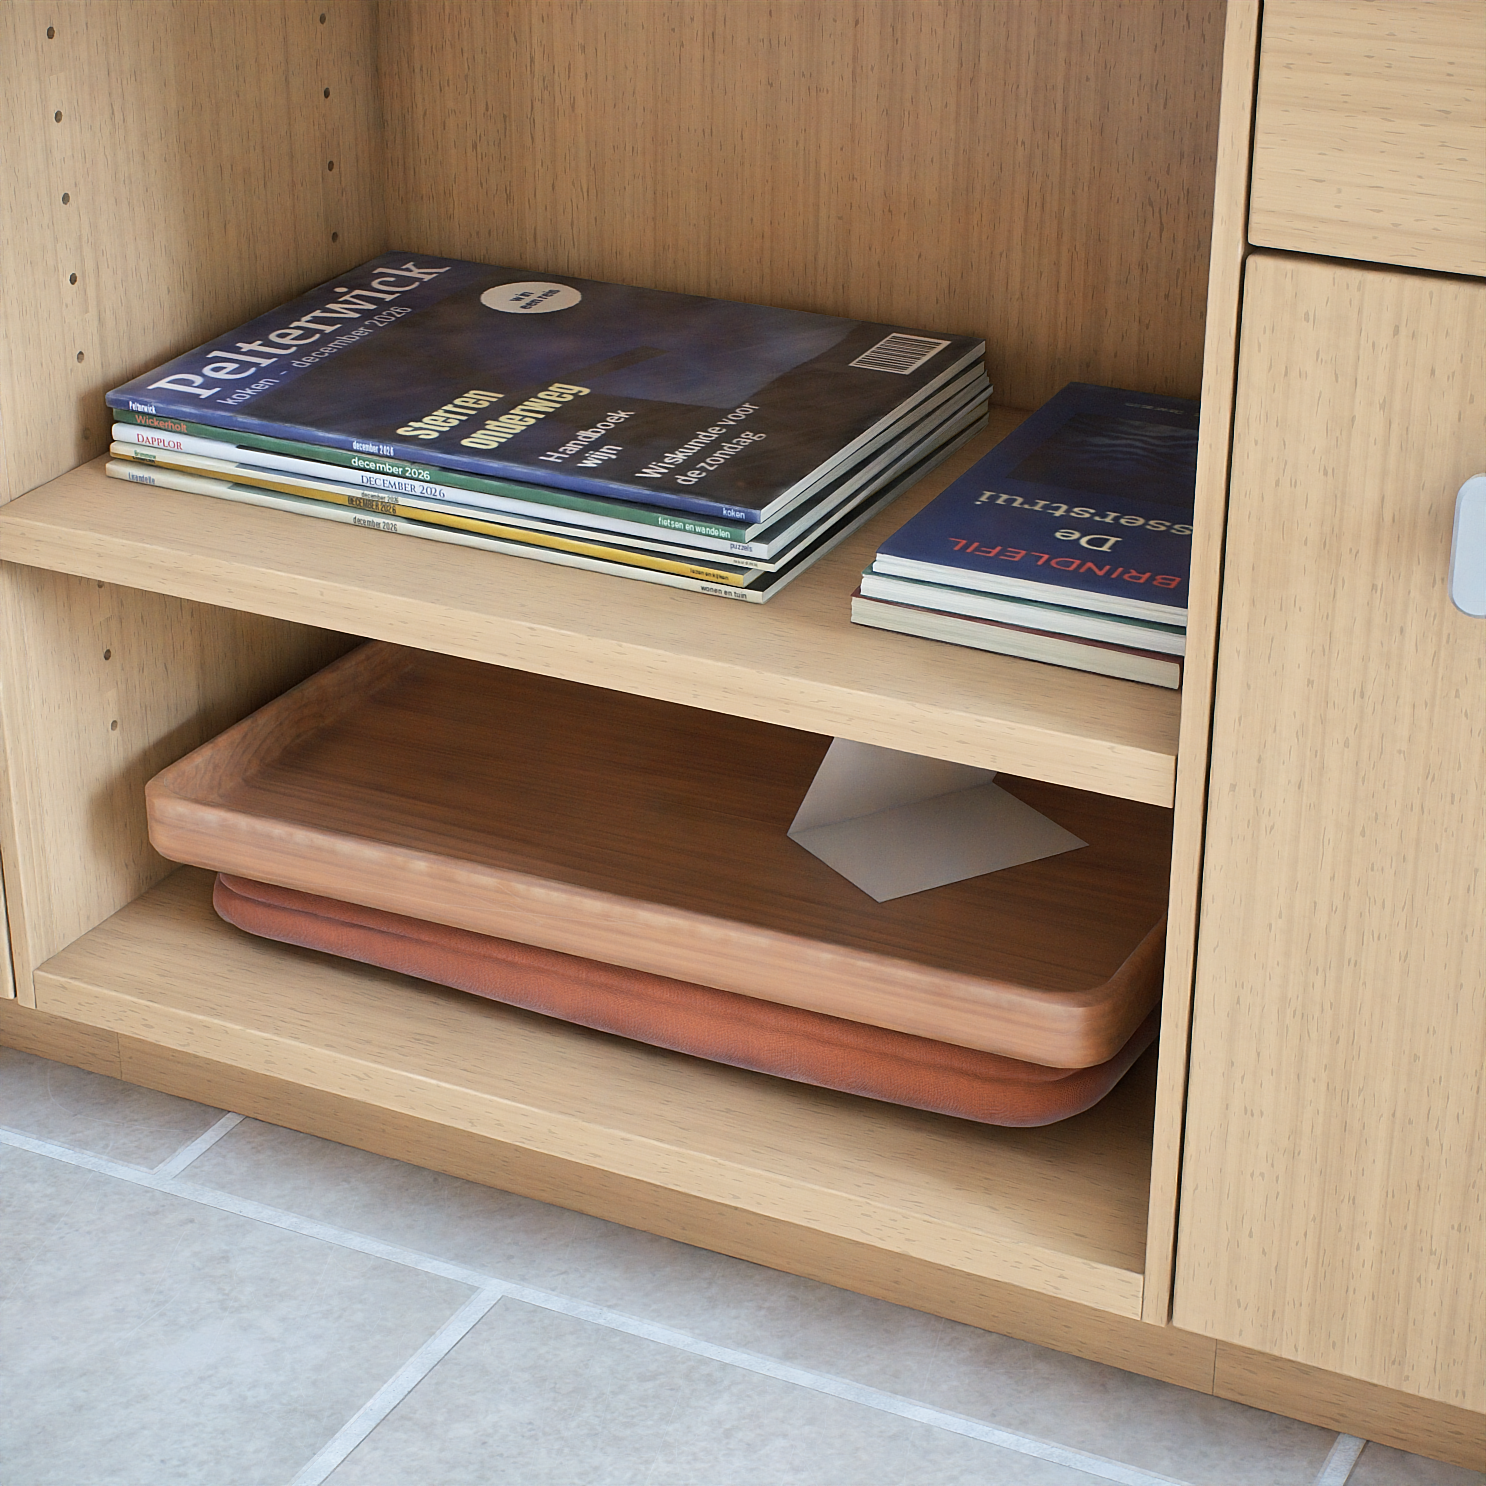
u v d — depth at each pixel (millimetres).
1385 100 925
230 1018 1287
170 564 1206
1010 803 1339
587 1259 1292
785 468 1183
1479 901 1011
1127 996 1154
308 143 1387
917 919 1245
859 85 1322
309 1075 1273
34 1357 1234
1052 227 1307
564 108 1389
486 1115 1239
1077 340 1322
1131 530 1146
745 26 1335
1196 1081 1084
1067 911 1251
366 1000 1300
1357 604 990
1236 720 1025
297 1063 1274
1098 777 1059
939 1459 1178
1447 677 986
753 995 1201
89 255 1265
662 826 1322
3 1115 1389
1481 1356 1075
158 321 1314
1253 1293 1107
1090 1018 1142
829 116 1333
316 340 1315
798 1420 1198
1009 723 1067
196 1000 1300
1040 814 1329
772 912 1251
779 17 1326
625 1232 1309
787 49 1330
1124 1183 1180
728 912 1251
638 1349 1238
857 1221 1176
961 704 1080
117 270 1283
